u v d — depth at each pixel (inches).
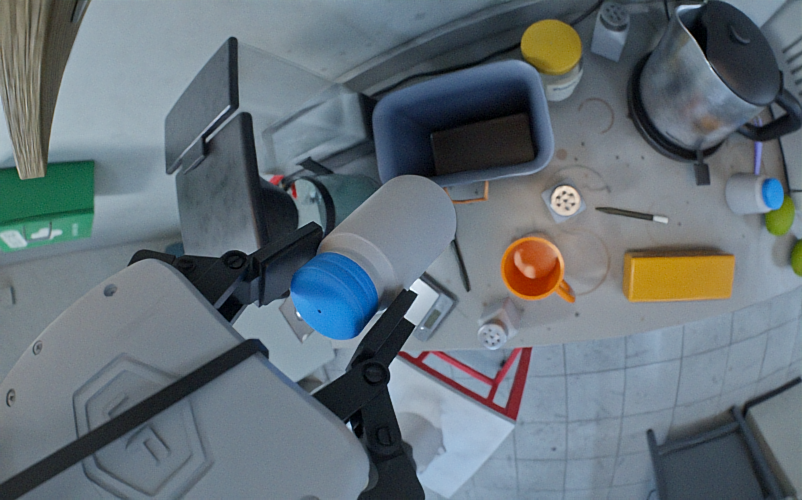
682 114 8.76
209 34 10.57
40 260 28.13
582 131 14.66
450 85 12.71
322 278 4.38
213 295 3.58
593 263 15.35
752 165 9.47
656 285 12.24
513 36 15.41
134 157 18.88
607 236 14.81
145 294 2.58
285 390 2.62
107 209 26.79
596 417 46.60
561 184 12.48
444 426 24.84
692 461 27.61
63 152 11.56
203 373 2.28
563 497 50.48
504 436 22.22
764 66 3.68
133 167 20.46
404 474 3.08
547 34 10.60
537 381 51.80
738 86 4.76
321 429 2.48
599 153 14.41
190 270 3.86
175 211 40.43
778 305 25.90
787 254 8.29
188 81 13.44
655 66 9.07
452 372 60.06
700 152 10.41
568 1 12.14
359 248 5.09
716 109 6.56
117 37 7.03
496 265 18.06
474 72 11.91
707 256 10.71
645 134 12.38
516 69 11.21
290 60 15.42
